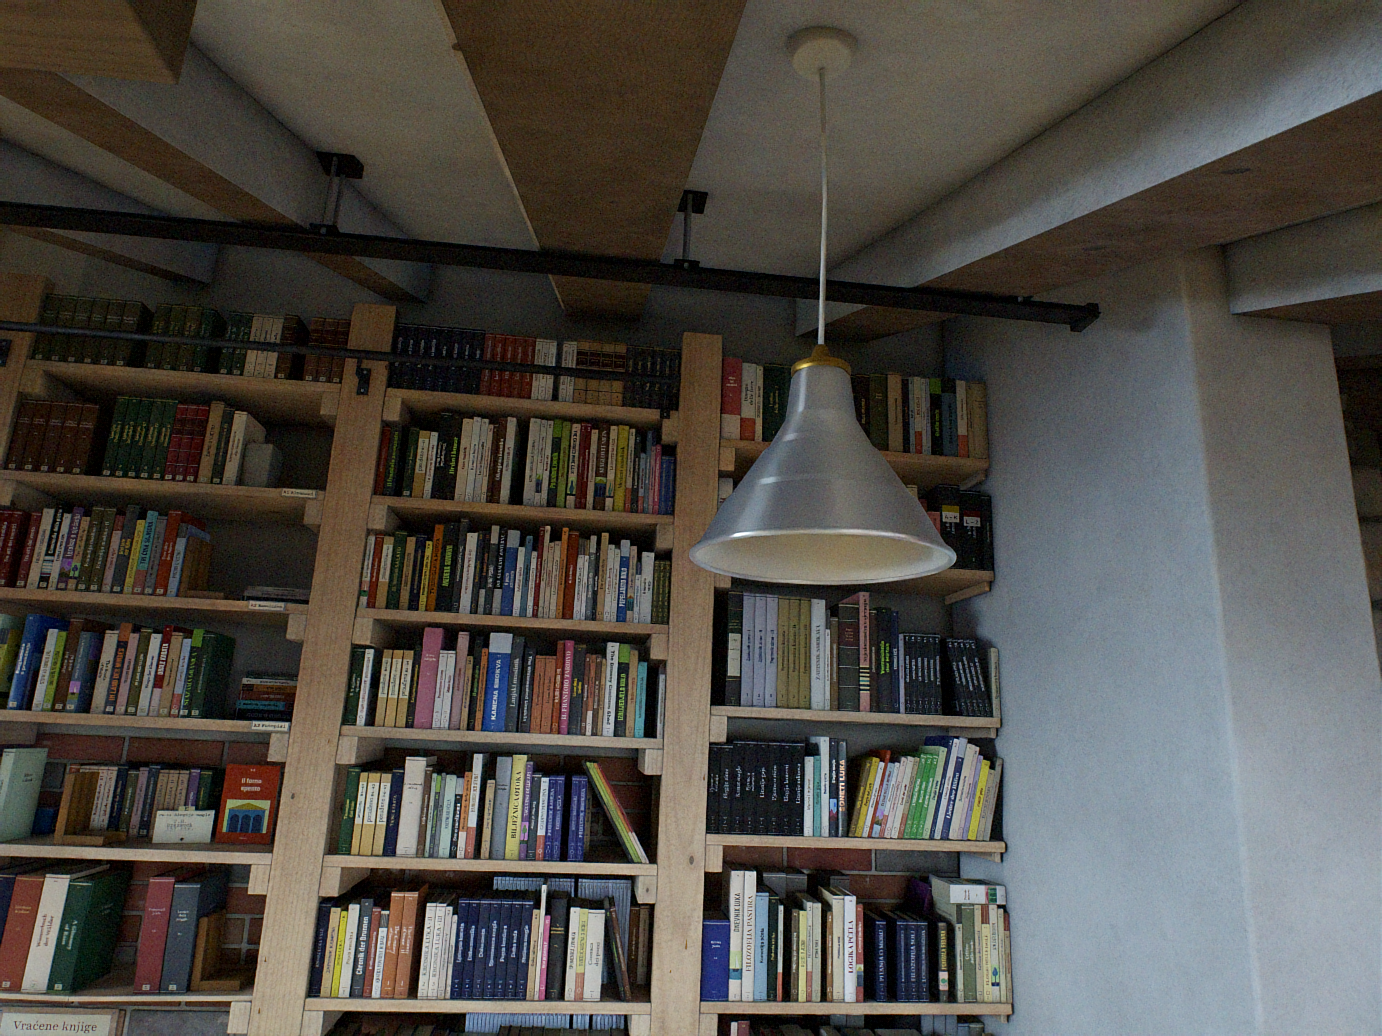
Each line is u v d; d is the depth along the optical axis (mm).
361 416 2302
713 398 2433
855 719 2269
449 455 2323
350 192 1894
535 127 952
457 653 2206
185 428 2255
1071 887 1967
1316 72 753
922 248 1719
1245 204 1018
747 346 2840
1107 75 1046
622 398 2418
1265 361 1750
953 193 1576
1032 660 2202
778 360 2841
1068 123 1178
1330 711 1586
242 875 2302
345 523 2231
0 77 914
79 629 2112
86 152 1782
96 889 2020
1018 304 1759
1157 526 1789
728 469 2392
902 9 927
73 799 2041
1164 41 948
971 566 2416
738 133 1366
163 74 714
